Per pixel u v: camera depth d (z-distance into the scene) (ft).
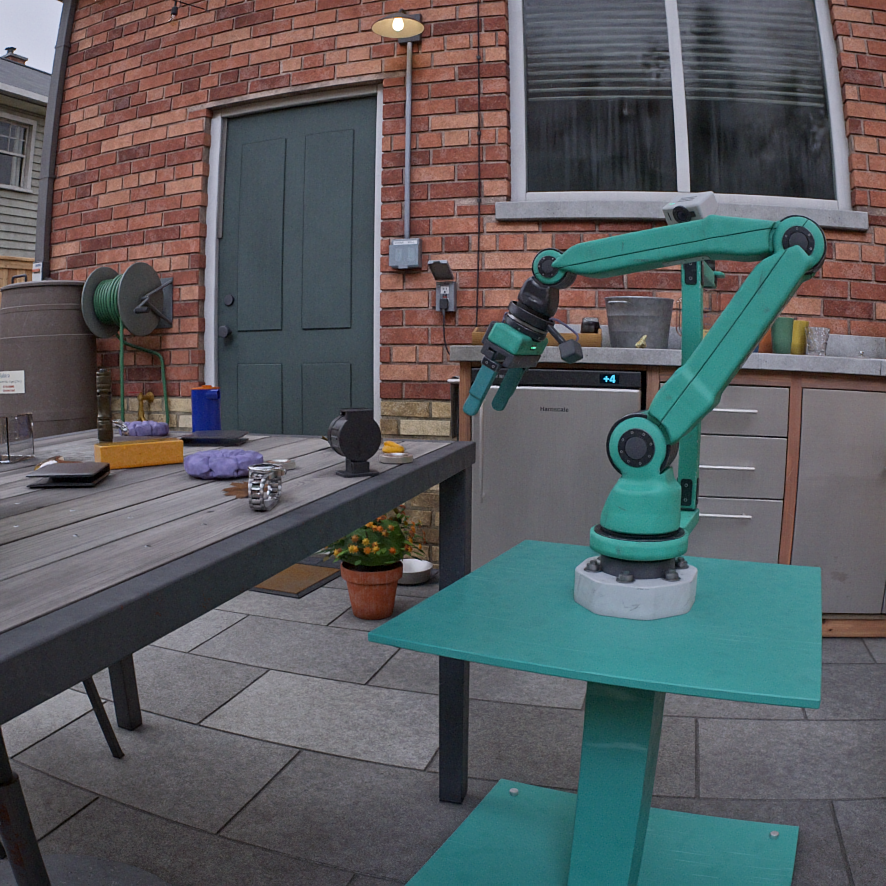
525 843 4.293
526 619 3.226
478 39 9.528
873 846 3.833
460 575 4.619
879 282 8.549
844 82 8.266
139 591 1.691
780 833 4.120
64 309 10.342
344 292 10.841
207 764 5.207
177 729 5.714
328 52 10.193
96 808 4.415
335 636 8.014
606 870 3.484
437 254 10.142
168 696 6.312
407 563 10.357
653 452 3.198
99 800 4.520
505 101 9.588
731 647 2.816
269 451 4.182
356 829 4.504
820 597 3.346
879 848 3.797
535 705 6.394
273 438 4.812
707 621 3.125
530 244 9.759
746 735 5.590
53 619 1.460
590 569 3.407
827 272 8.723
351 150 10.548
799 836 4.111
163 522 2.422
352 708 6.309
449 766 4.810
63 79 11.520
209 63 10.733
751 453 7.465
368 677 6.974
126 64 11.168
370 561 8.289
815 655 2.662
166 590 1.765
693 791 4.842
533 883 3.879
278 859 4.118
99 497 2.802
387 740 5.753
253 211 11.093
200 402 4.813
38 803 4.338
